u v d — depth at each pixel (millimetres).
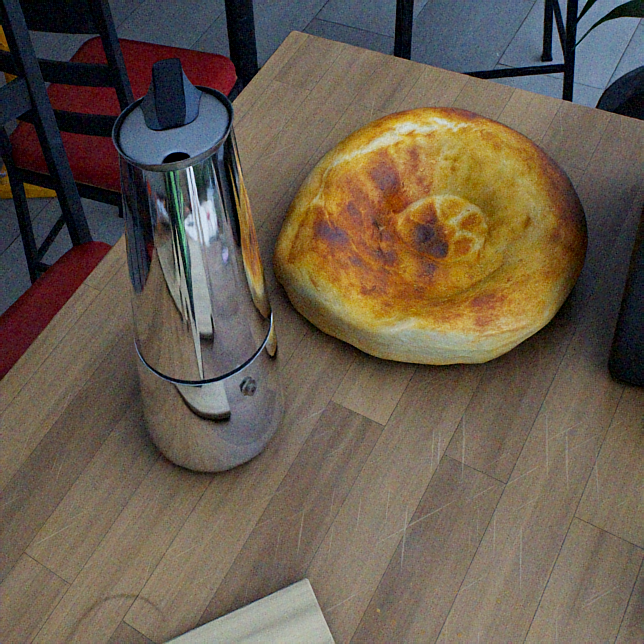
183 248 505
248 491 598
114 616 559
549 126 767
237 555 571
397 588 541
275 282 708
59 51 3077
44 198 2615
